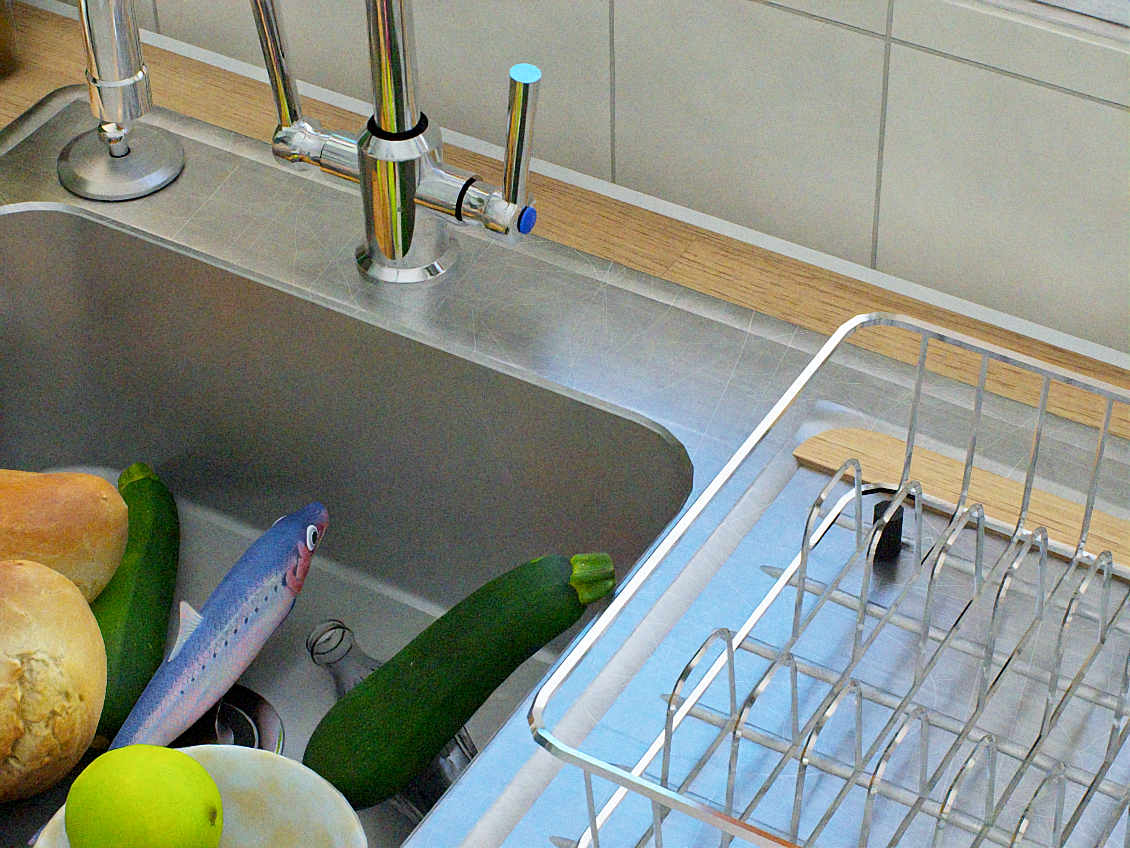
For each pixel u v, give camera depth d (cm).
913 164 125.5
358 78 142.3
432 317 129.0
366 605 138.4
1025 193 123.0
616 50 131.3
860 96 124.8
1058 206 122.4
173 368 139.3
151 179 137.4
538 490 129.3
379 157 126.4
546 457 127.7
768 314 129.0
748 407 123.4
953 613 113.6
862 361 125.5
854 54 123.5
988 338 127.3
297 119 130.7
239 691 133.7
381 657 135.5
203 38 147.1
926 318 128.6
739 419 122.7
